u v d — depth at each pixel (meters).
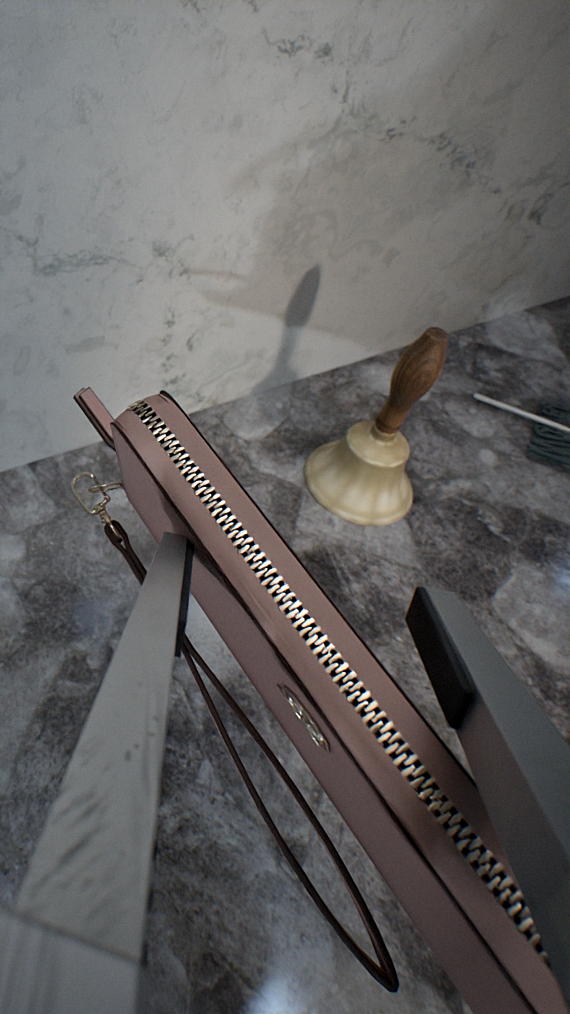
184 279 0.427
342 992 0.284
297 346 0.532
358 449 0.441
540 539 0.444
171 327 0.457
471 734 0.116
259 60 0.334
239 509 0.149
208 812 0.332
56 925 0.073
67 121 0.318
